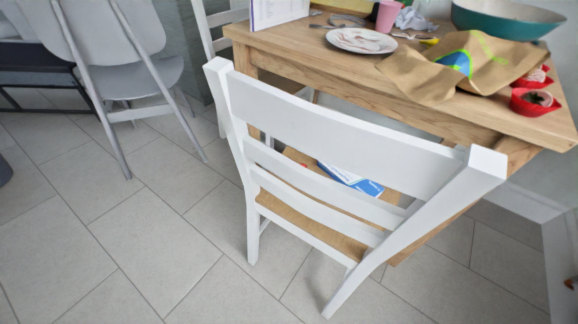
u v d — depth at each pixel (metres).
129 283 0.866
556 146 0.403
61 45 0.766
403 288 0.898
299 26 0.755
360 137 0.255
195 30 1.369
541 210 1.092
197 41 1.413
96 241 0.972
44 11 0.689
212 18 1.000
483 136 0.495
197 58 1.468
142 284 0.866
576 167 0.936
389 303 0.859
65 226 1.012
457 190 0.231
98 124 1.513
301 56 0.607
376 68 0.551
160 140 1.431
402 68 0.512
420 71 0.480
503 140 0.463
